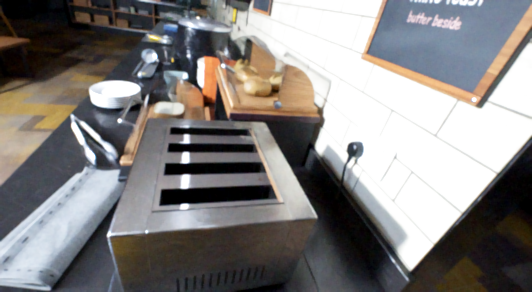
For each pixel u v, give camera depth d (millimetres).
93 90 874
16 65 3353
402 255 438
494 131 308
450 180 359
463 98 329
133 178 341
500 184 315
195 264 327
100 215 473
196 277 346
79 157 637
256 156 441
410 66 413
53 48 4292
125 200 306
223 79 773
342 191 588
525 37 272
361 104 547
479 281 1564
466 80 329
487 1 307
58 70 3451
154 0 5925
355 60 569
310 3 786
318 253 505
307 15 806
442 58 361
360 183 548
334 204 618
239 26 1937
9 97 2575
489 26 304
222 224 299
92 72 3605
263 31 1294
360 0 554
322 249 515
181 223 290
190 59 1278
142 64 1412
